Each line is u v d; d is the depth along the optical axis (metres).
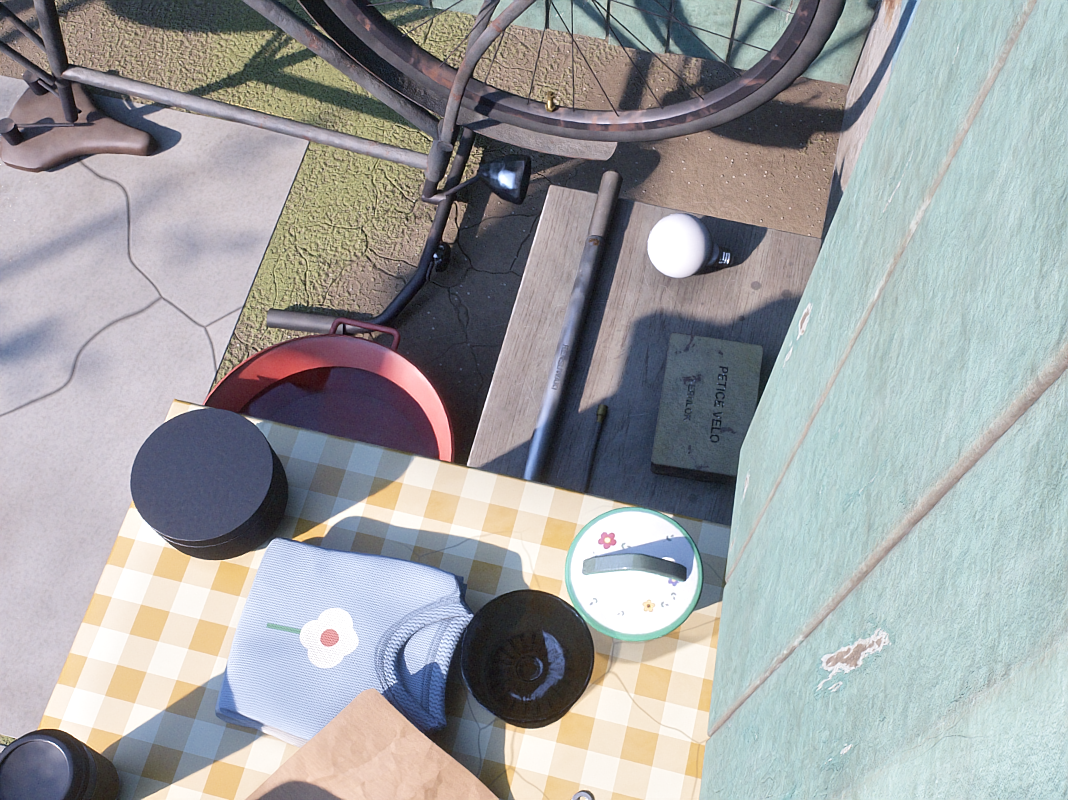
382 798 0.830
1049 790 0.194
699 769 0.850
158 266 1.893
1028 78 0.271
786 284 1.411
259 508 0.856
